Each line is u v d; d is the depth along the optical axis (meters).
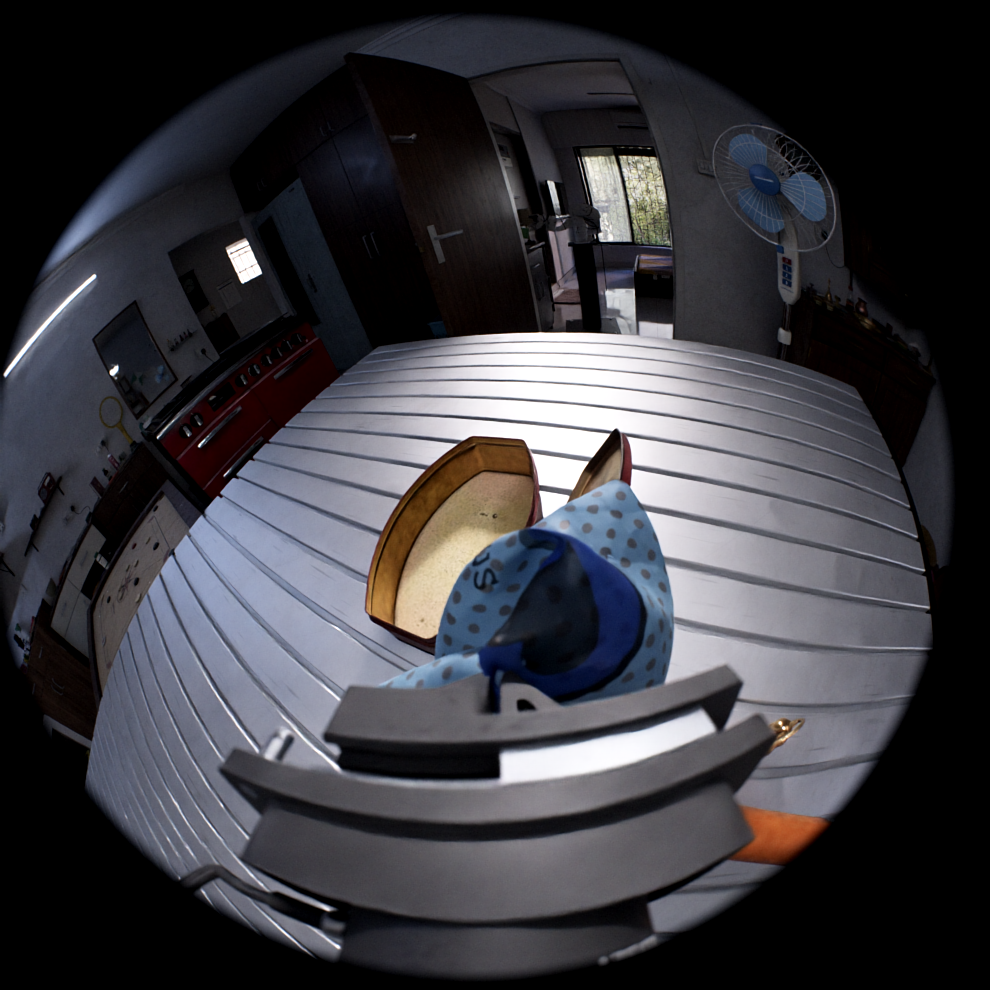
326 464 0.528
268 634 0.321
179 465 0.961
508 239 1.349
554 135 2.474
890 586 0.115
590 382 0.487
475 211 1.081
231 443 1.121
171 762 0.195
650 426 0.386
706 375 0.431
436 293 1.070
